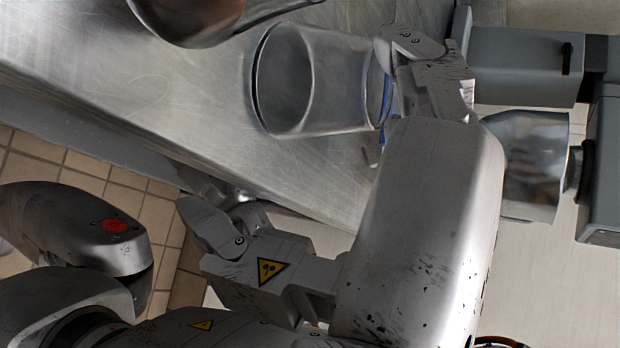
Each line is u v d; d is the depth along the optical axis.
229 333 0.293
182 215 0.176
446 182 0.120
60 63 0.168
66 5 0.165
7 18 0.145
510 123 0.773
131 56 0.200
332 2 0.381
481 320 1.114
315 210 0.413
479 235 0.115
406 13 0.589
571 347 1.009
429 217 0.115
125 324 0.346
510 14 0.986
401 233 0.116
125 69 0.198
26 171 0.999
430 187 0.120
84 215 0.472
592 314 1.009
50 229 0.461
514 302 1.093
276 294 0.137
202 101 0.250
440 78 0.160
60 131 0.820
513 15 0.986
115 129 0.228
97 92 0.186
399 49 0.186
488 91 0.917
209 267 0.151
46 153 1.042
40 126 0.779
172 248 1.516
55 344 0.312
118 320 0.345
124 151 0.973
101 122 0.217
